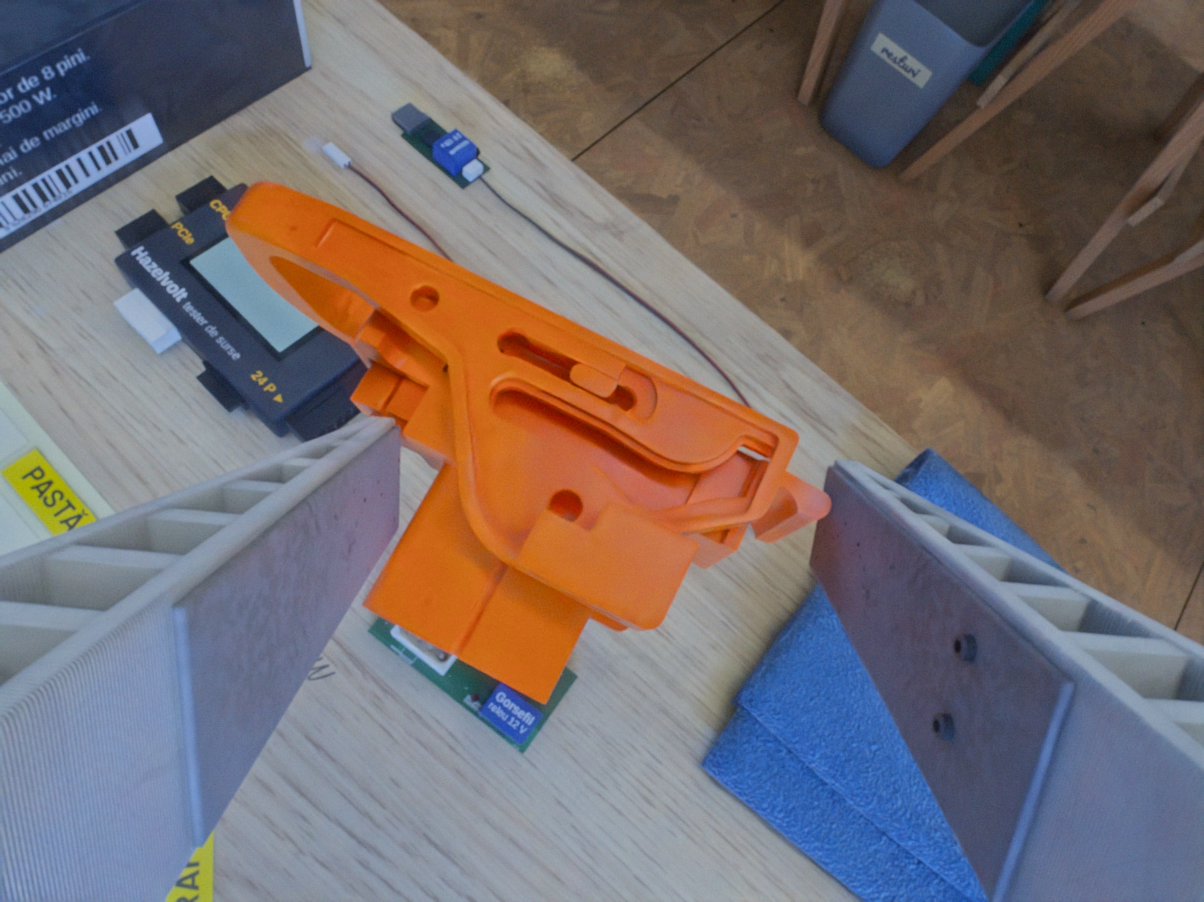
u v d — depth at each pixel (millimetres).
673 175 1336
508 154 374
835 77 1515
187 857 63
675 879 270
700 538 120
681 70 1436
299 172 347
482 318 117
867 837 277
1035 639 65
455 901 255
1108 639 65
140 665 53
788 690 287
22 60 259
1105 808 54
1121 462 1303
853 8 1608
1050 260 1448
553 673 116
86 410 289
